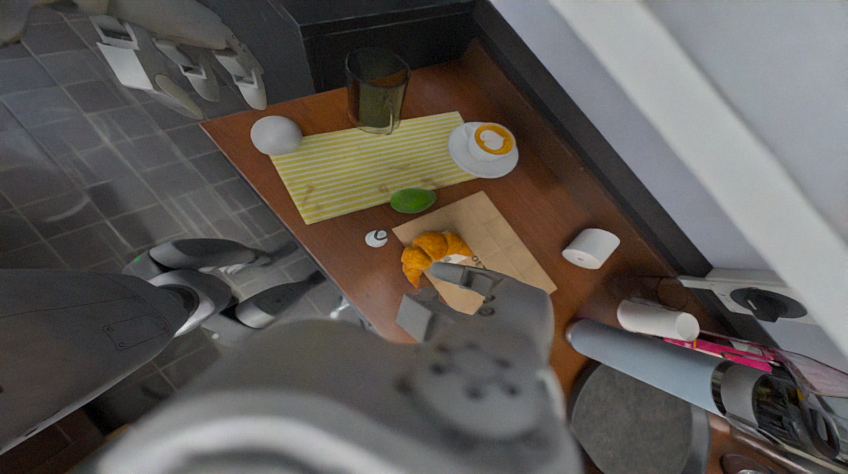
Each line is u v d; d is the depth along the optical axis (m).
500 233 0.457
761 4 0.058
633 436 0.440
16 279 0.222
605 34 0.083
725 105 0.073
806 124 0.064
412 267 0.364
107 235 0.991
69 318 0.217
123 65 0.186
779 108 0.066
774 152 0.071
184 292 0.408
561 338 0.449
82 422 0.780
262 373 0.051
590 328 0.413
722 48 0.066
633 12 0.075
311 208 0.378
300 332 0.070
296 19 0.323
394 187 0.423
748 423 0.234
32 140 0.992
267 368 0.053
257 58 0.661
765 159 0.074
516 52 0.438
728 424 0.511
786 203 0.077
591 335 0.400
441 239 0.371
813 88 0.060
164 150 1.109
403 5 0.378
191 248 0.509
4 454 0.629
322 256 0.369
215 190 1.130
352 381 0.056
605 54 0.086
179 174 1.104
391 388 0.060
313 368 0.055
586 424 0.421
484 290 0.188
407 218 0.419
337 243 0.379
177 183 1.095
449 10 0.420
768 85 0.065
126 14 0.163
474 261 0.431
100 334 0.228
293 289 0.651
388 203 0.415
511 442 0.052
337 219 0.387
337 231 0.383
